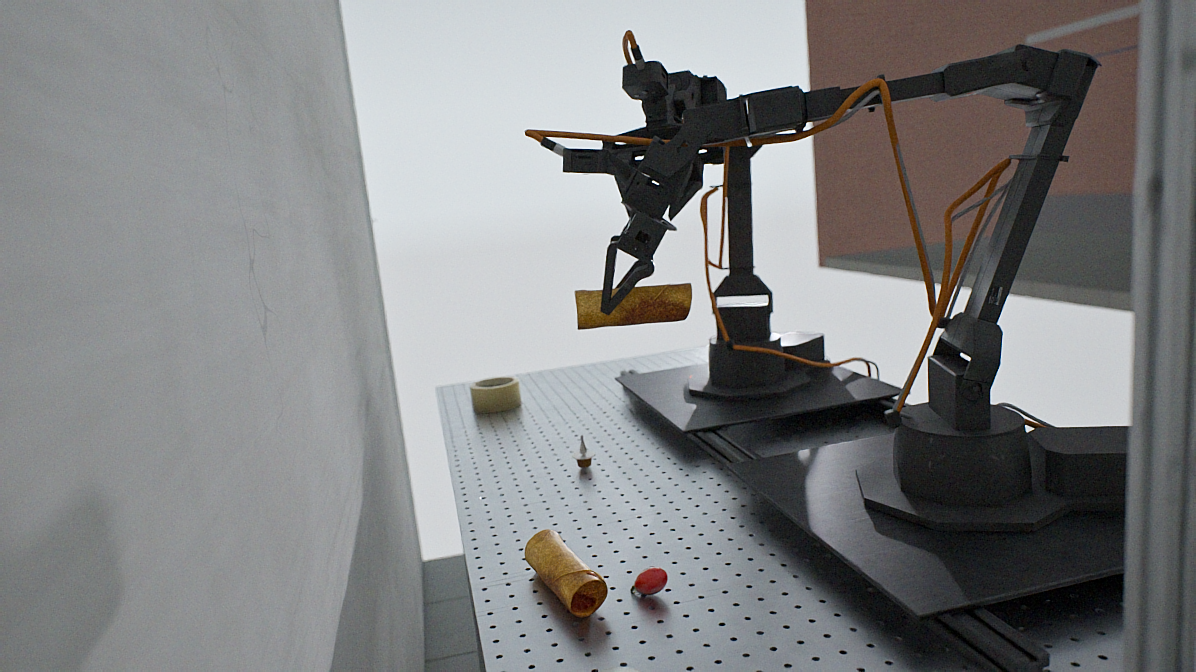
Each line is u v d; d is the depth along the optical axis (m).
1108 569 0.636
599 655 0.658
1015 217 0.743
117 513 0.332
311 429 0.832
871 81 0.722
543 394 1.558
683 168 0.785
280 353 0.724
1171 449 0.330
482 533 0.931
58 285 0.308
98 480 0.319
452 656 1.993
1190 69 0.302
